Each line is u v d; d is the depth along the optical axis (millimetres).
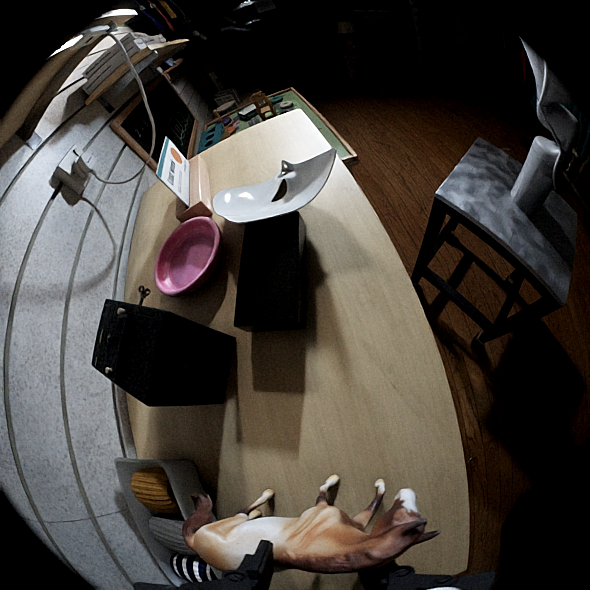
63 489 112
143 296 207
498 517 457
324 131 757
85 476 160
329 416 217
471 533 483
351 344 233
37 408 139
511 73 865
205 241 326
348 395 219
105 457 211
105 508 154
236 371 260
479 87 1287
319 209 294
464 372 803
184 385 191
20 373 130
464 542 111
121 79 275
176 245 340
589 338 522
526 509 331
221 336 243
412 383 204
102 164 344
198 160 374
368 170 1248
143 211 446
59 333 217
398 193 1144
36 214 183
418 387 200
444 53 951
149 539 161
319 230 284
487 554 345
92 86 217
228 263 309
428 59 1196
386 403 205
